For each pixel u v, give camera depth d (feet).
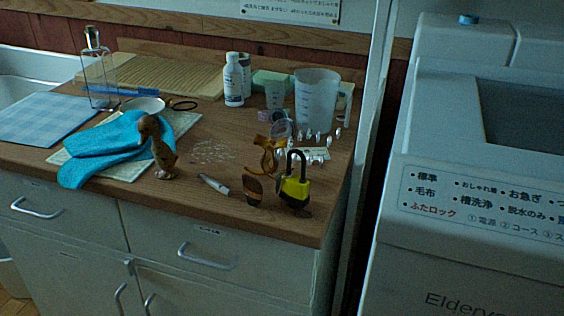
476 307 1.562
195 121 2.924
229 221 2.160
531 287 1.431
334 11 3.259
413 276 1.579
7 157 2.523
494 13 2.919
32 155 2.547
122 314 2.935
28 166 2.471
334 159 2.583
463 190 1.472
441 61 2.482
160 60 3.814
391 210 1.465
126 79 3.436
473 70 2.371
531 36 2.413
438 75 2.295
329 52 3.432
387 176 1.541
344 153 2.644
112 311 3.200
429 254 1.501
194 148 2.654
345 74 3.438
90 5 3.894
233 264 2.283
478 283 1.497
